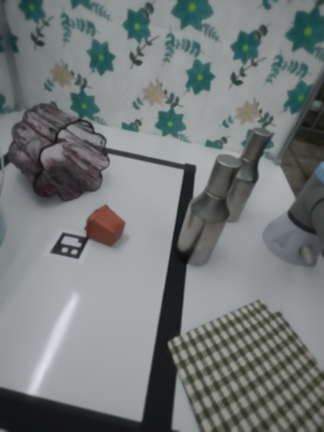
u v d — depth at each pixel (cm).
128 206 59.8
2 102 84.4
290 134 82.8
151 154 81.6
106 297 41.3
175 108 85.1
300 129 337.8
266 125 83.9
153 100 84.5
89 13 71.3
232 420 30.8
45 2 71.1
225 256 52.1
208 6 66.1
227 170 35.7
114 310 39.8
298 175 253.6
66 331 36.4
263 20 66.1
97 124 93.3
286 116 81.1
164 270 47.1
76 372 32.7
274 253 54.7
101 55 78.0
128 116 89.6
